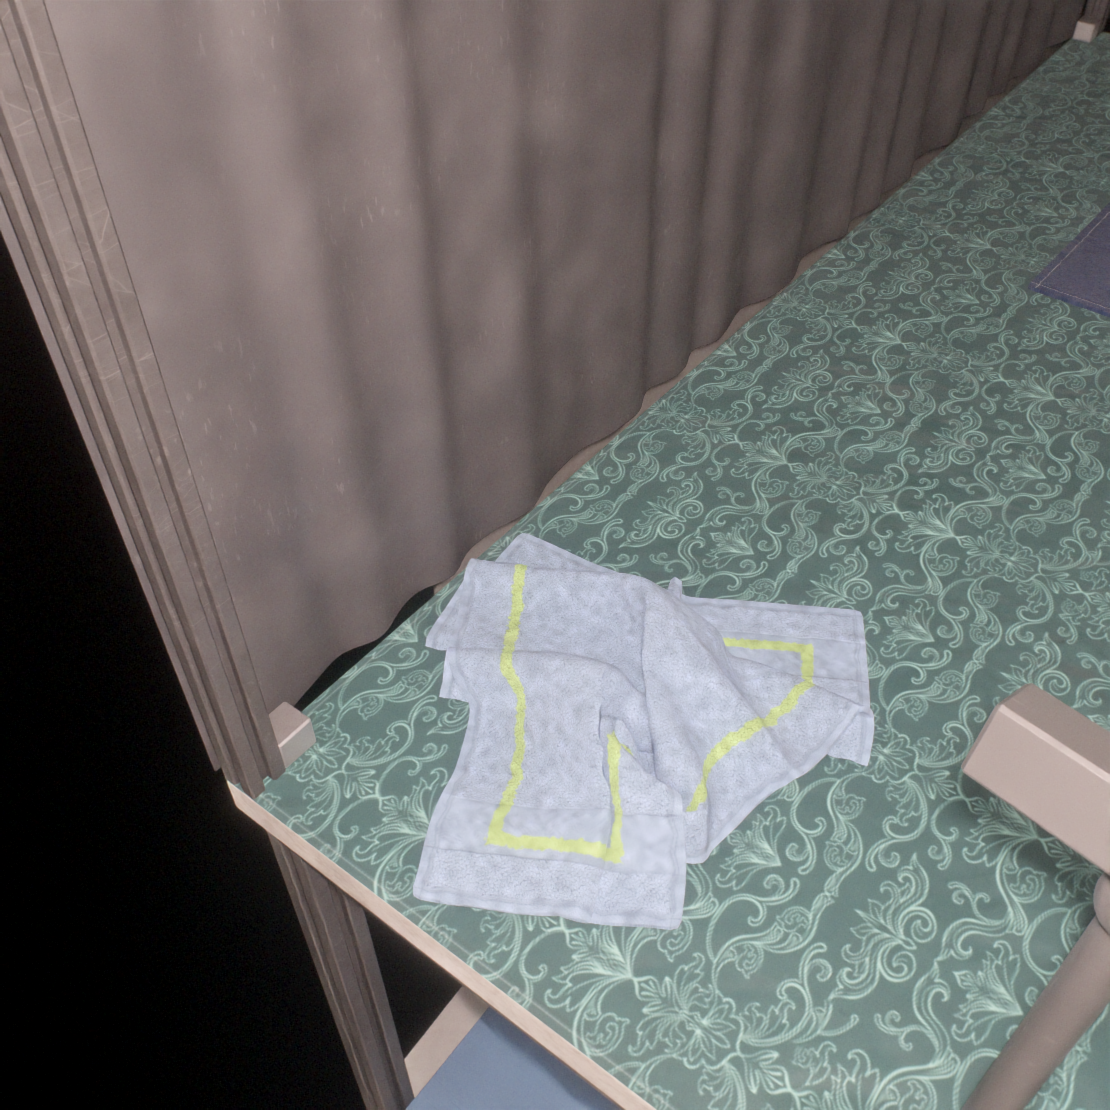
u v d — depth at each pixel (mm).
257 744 732
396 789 752
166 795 816
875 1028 635
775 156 1063
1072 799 328
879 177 1291
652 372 1061
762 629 846
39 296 506
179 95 518
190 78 520
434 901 692
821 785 751
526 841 701
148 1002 908
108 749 745
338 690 813
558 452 971
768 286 1174
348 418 706
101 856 784
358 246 658
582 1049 628
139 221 526
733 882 701
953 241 1266
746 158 1014
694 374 1088
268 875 982
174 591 606
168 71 508
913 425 1028
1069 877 702
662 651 758
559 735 734
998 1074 437
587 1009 645
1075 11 1666
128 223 522
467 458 853
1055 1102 606
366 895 711
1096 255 1234
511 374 840
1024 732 334
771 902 691
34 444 598
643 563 903
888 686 811
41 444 602
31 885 737
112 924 826
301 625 775
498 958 667
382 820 735
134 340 508
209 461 630
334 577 784
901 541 919
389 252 677
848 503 953
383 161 638
